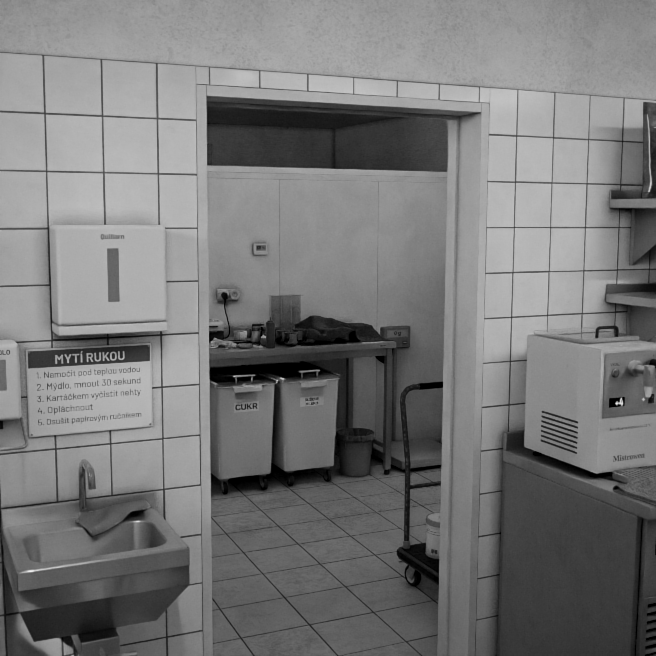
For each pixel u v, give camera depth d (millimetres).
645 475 2784
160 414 2661
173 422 2680
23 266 2457
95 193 2514
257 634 3775
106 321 2452
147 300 2491
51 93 2436
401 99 2869
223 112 7830
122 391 2601
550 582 2965
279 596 4152
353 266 6544
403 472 6164
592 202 3226
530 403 3082
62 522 2543
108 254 2433
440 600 3375
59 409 2533
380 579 4352
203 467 2735
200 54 2596
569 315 3240
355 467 6044
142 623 2710
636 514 2599
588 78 3166
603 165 3228
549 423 2994
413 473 6142
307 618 3927
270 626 3849
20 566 2219
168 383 2661
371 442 6086
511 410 3182
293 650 3637
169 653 2757
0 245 2427
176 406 2679
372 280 6620
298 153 9165
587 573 2800
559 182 3157
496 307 3106
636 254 3310
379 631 3807
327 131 9268
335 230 6454
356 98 2805
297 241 6344
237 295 6164
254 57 2663
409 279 6746
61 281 2391
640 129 3279
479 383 3113
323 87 2756
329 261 6462
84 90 2471
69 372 2533
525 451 3147
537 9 3048
